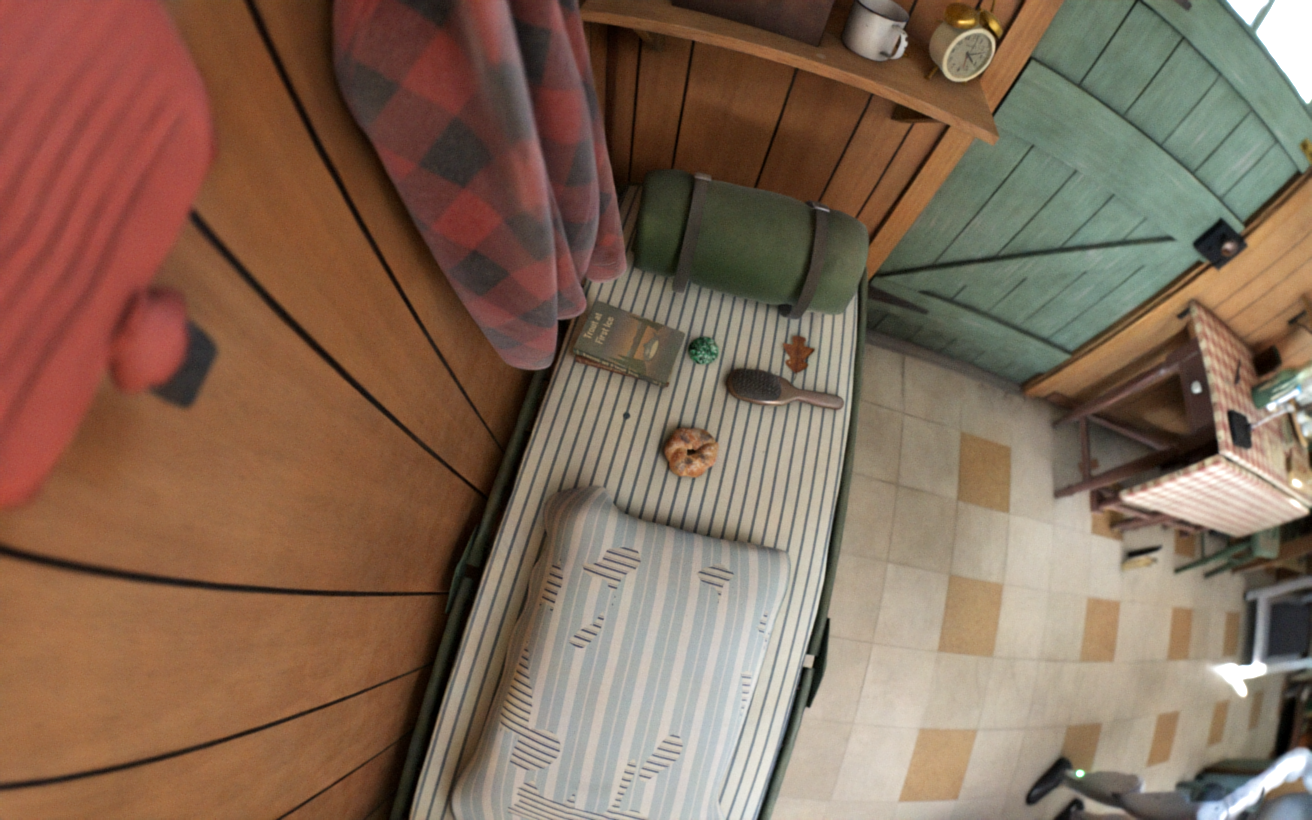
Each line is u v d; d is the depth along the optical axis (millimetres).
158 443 219
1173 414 1206
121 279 125
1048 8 492
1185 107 478
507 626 759
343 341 400
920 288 1251
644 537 740
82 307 107
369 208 380
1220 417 659
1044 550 1262
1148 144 585
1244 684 920
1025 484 1348
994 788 964
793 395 915
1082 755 965
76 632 153
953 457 1378
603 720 611
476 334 715
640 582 693
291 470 363
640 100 1003
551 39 288
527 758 591
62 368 105
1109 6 436
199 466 257
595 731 604
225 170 222
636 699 623
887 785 1003
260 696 340
